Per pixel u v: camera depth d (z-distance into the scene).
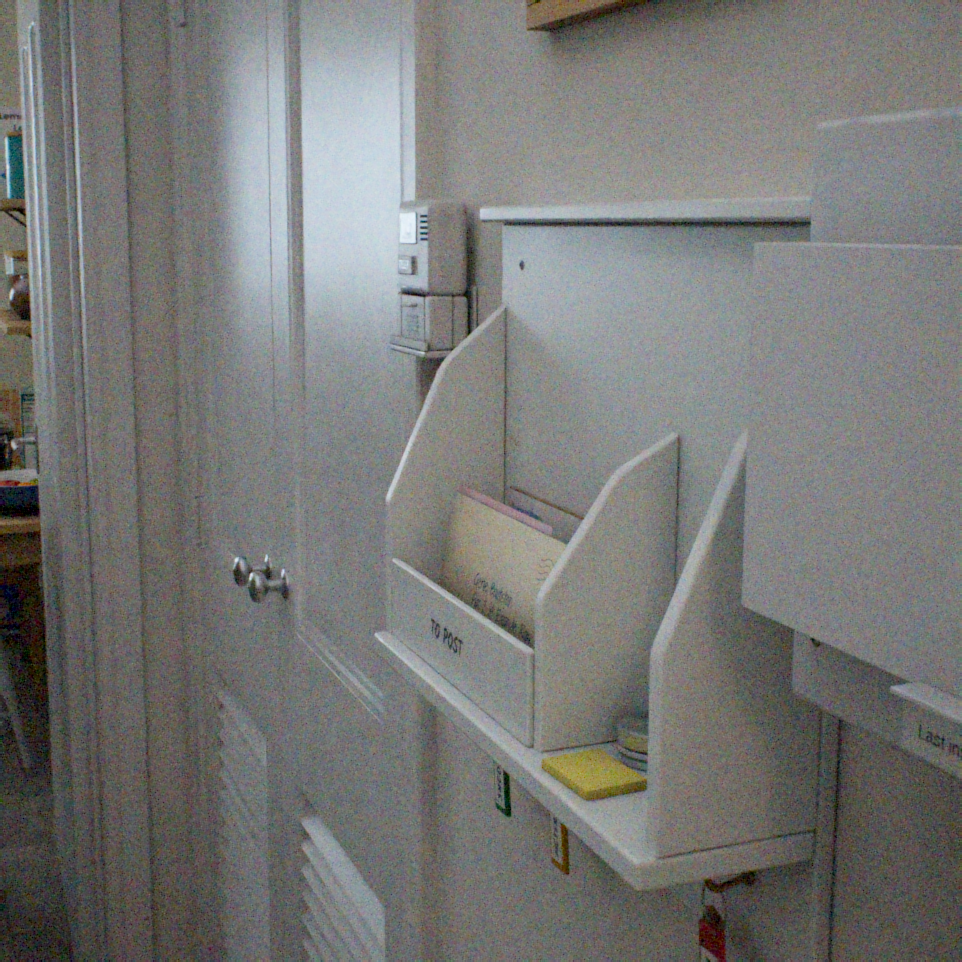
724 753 0.689
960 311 0.471
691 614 0.670
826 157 0.590
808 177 0.714
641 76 0.868
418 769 1.293
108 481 2.418
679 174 0.832
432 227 1.118
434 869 1.313
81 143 2.330
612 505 0.814
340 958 1.675
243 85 1.928
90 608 2.519
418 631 1.000
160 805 2.548
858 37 0.671
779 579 0.579
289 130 1.678
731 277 0.763
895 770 0.675
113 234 2.353
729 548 0.672
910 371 0.496
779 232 0.718
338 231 1.543
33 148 2.828
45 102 2.439
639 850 0.694
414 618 1.006
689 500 0.818
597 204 0.867
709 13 0.792
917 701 0.481
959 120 0.515
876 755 0.688
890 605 0.513
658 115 0.852
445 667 0.951
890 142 0.551
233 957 2.324
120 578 2.443
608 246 0.895
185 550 2.388
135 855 2.526
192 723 2.432
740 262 0.754
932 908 0.656
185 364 2.329
